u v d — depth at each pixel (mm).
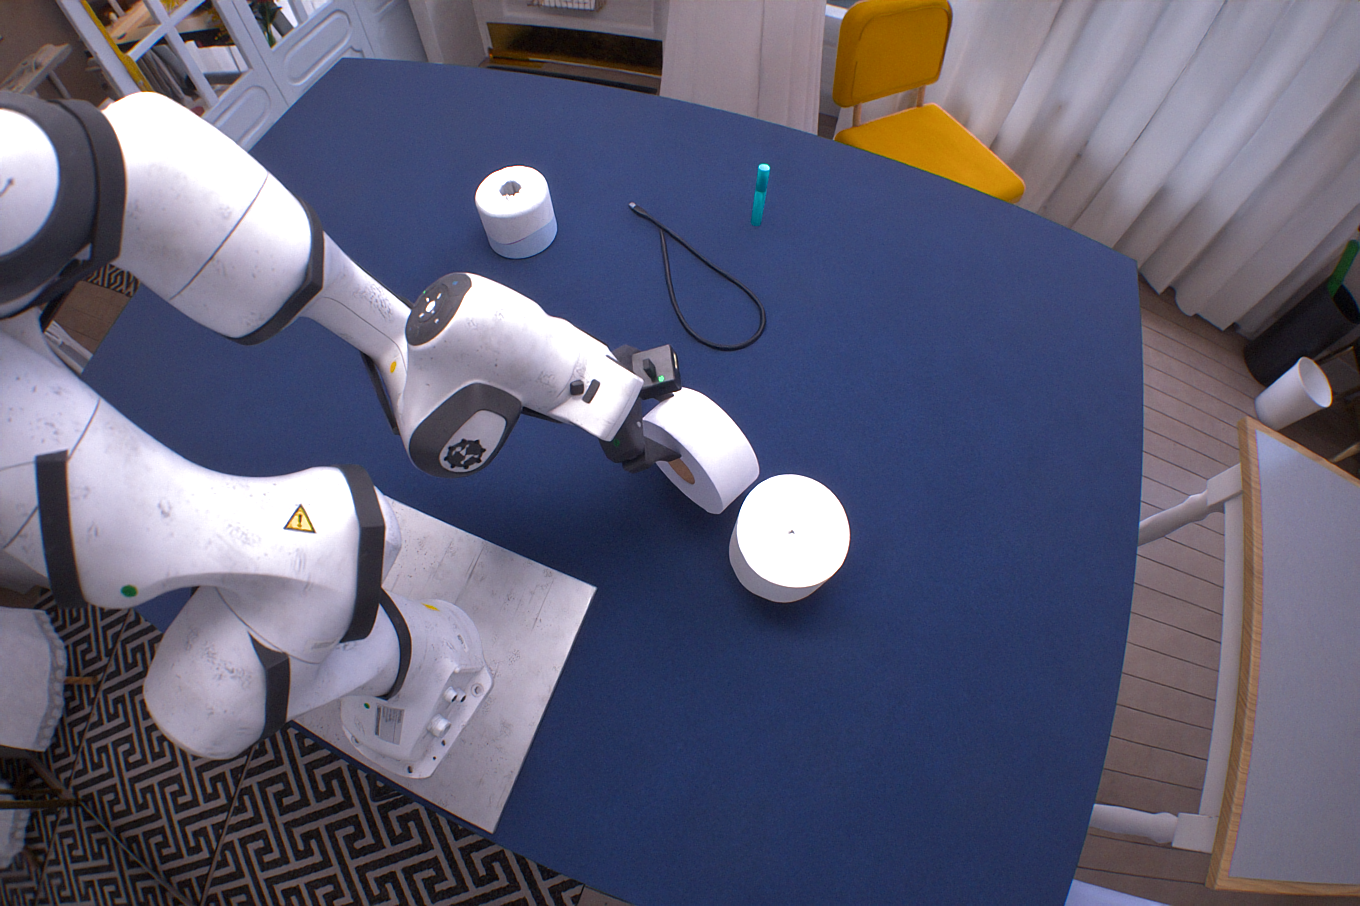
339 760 1326
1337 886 508
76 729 1308
